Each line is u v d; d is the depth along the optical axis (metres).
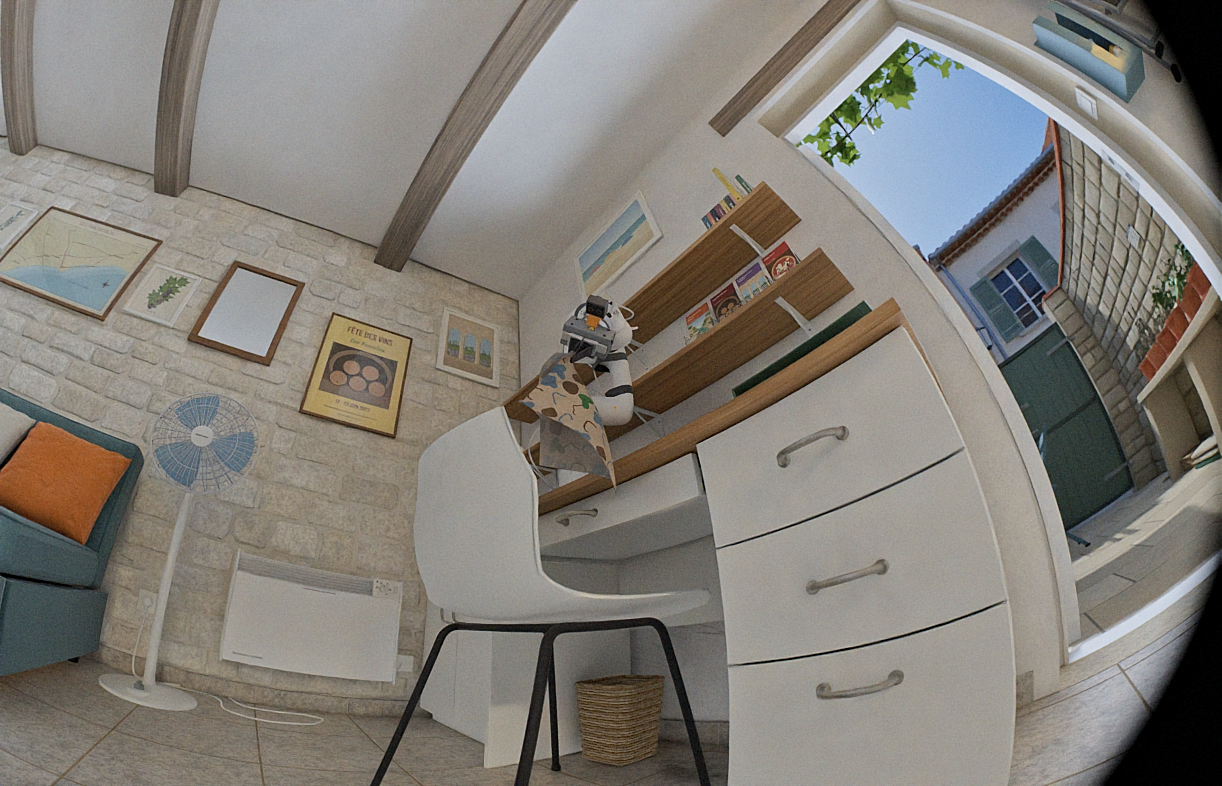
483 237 2.483
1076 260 0.945
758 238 1.163
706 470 0.621
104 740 0.354
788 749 0.280
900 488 0.333
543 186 2.171
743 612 0.456
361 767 0.645
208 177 2.061
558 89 1.702
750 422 0.576
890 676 0.229
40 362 1.198
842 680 0.283
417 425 2.023
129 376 1.425
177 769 0.380
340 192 2.217
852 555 0.357
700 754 0.461
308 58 1.547
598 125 1.844
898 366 0.379
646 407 1.398
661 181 1.839
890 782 0.140
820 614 0.358
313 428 1.749
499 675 0.890
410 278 2.549
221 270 1.918
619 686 0.805
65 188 1.604
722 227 1.148
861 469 0.390
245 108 1.731
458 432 0.775
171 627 1.026
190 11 1.127
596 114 1.795
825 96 1.154
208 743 0.554
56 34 1.039
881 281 0.800
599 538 0.933
